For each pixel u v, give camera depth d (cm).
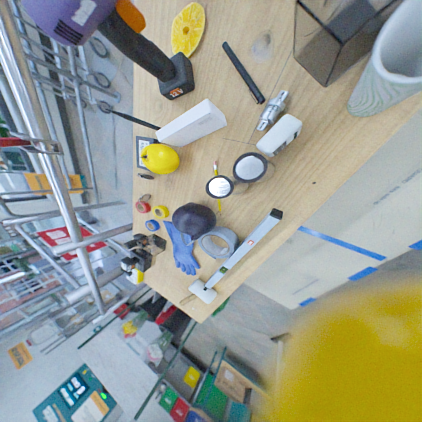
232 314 182.2
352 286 97.9
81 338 324.6
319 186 24.1
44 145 30.8
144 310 116.6
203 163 32.8
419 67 14.4
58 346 304.8
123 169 166.3
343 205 81.6
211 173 32.8
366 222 79.8
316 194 24.8
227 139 28.1
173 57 23.7
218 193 22.5
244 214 33.1
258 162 17.9
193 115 22.7
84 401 215.4
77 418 201.7
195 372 301.2
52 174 34.7
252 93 23.3
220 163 30.8
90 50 120.6
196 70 25.8
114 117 139.2
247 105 24.3
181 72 24.1
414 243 74.0
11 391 244.2
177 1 23.0
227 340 217.8
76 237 49.0
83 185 225.8
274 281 127.8
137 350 280.6
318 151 22.3
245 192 30.8
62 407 206.7
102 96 135.4
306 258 104.9
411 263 78.1
